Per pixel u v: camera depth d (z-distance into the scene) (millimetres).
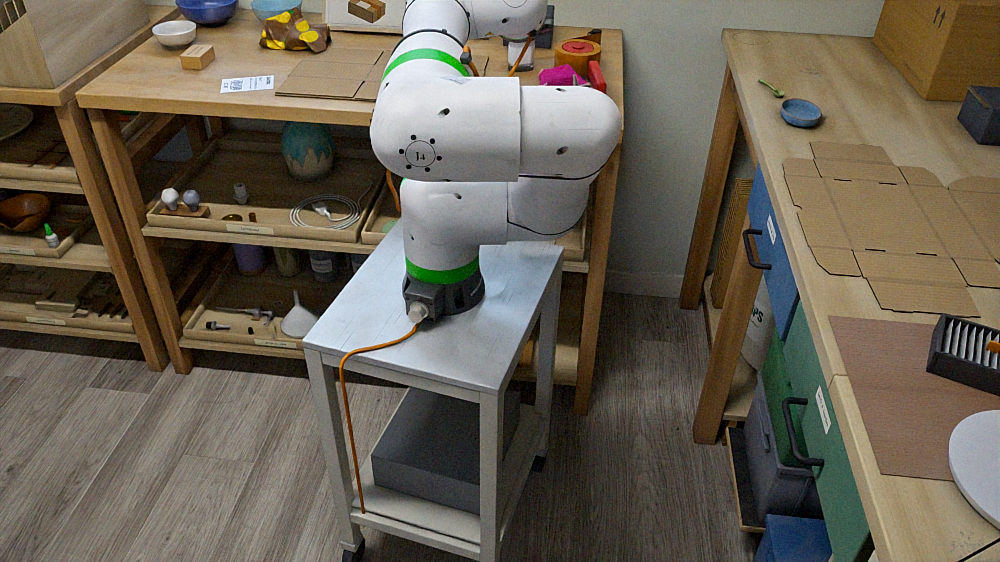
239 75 1744
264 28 1896
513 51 1747
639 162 2257
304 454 1988
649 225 2386
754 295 1716
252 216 1895
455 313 1375
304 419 2084
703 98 2113
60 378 2192
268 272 2382
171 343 2137
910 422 901
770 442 1638
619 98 1670
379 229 1901
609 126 871
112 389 2161
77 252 2038
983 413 885
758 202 1461
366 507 1602
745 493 1764
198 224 1884
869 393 939
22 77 1665
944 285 1113
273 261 2428
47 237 2009
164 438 2022
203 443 2011
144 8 1990
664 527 1827
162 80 1717
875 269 1142
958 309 1069
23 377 2193
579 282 2373
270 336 2146
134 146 2013
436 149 863
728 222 2178
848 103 1622
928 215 1265
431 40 983
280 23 1884
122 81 1711
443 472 1553
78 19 1733
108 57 1832
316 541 1784
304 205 1979
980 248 1190
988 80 1606
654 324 2420
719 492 1910
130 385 2175
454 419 1667
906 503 811
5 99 1690
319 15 2076
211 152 2186
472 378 1249
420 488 1599
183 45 1856
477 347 1309
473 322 1361
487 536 1488
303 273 2380
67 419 2069
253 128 2348
